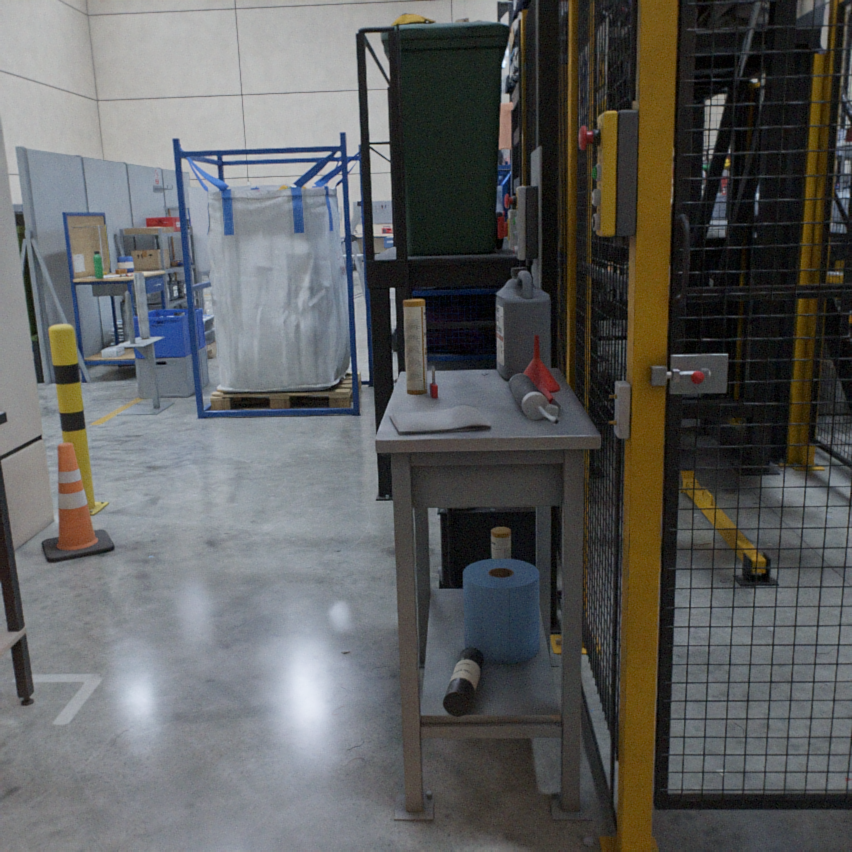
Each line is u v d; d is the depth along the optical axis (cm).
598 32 201.6
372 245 405.3
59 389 413.8
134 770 224.9
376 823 202.3
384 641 288.8
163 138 2262.1
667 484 164.9
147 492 457.2
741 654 273.0
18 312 387.0
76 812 209.5
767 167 418.6
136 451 540.4
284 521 406.6
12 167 1816.6
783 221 423.8
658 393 161.1
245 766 225.0
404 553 190.6
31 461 395.8
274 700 255.5
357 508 421.4
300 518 409.9
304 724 242.9
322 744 233.4
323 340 620.3
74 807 211.3
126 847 197.2
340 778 219.0
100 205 889.8
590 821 200.7
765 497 418.2
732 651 275.0
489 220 421.9
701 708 244.4
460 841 195.6
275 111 2235.1
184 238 595.6
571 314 254.7
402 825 201.4
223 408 636.6
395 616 306.5
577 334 252.9
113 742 237.3
